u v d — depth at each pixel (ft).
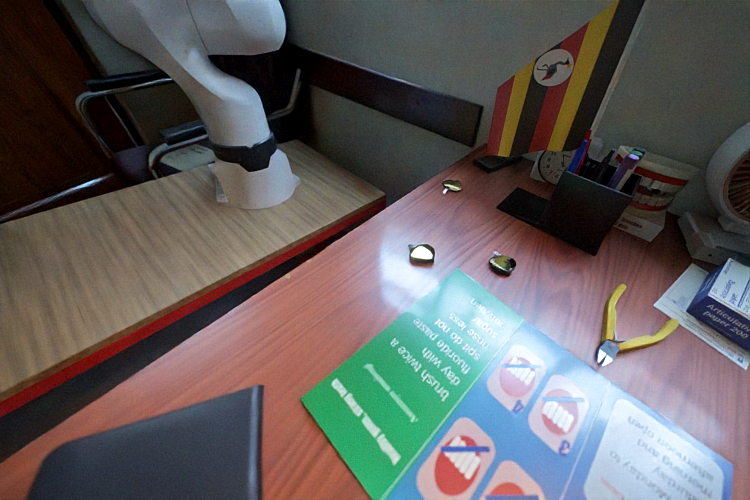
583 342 1.078
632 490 0.761
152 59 1.430
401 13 2.170
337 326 1.025
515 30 1.810
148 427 0.721
